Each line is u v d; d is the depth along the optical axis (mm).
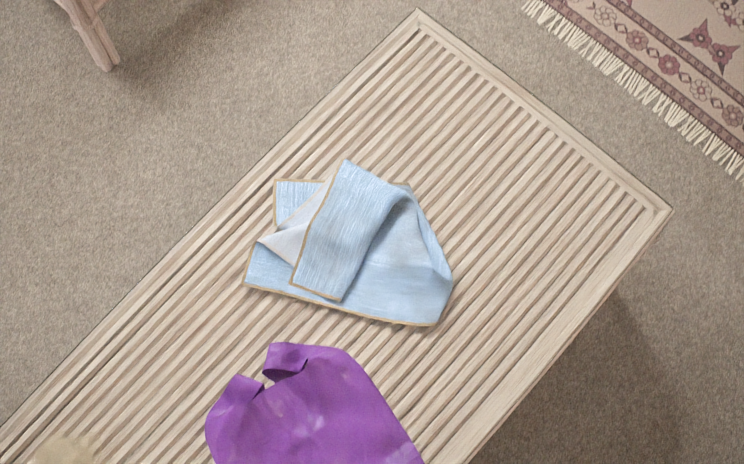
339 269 1380
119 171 1913
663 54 1971
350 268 1376
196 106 1959
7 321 1809
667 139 1911
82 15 1778
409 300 1371
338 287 1368
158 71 1991
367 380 1323
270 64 1989
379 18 2022
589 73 1966
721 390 1729
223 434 1288
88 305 1817
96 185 1904
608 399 1731
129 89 1978
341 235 1383
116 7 2052
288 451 1294
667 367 1748
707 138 1910
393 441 1299
